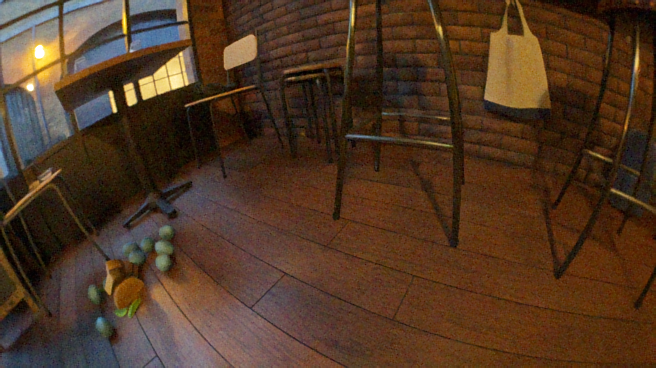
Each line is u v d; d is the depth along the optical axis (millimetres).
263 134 1877
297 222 784
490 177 864
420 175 954
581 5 271
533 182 777
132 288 524
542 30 505
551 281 384
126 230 877
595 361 148
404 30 910
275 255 658
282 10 1167
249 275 598
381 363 356
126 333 404
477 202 733
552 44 509
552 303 334
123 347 362
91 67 408
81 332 356
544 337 278
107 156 1042
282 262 630
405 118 1175
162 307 499
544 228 543
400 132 1234
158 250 656
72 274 590
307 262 620
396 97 1139
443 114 1043
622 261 283
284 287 553
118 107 724
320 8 1051
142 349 372
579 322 252
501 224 613
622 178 394
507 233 574
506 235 568
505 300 400
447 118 721
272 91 1584
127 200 1211
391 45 993
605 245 371
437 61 915
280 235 735
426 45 898
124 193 1200
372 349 386
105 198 1066
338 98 1336
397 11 866
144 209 957
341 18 1034
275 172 1175
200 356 383
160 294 541
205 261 659
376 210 783
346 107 594
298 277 577
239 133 1932
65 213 808
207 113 1626
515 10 536
